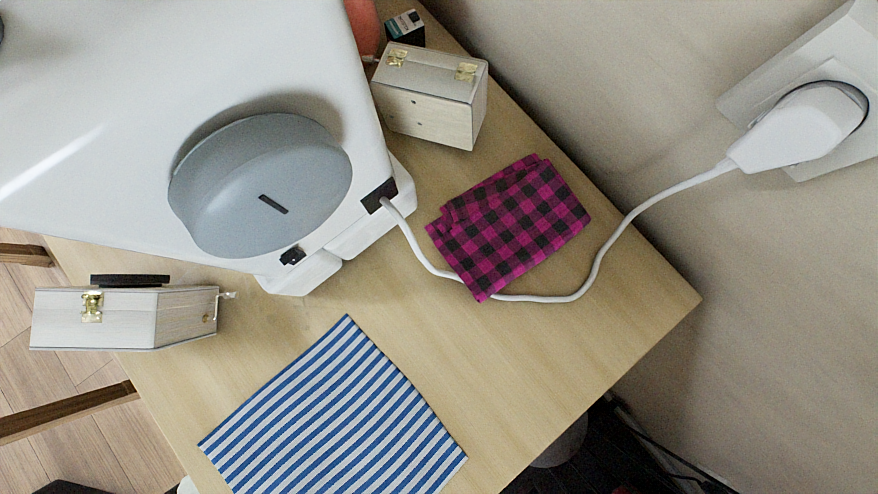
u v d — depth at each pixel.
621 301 0.356
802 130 0.176
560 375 0.341
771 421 0.429
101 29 0.087
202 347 0.345
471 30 0.406
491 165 0.385
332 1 0.108
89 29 0.087
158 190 0.119
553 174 0.367
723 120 0.240
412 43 0.395
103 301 0.270
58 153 0.090
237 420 0.331
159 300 0.273
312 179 0.127
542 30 0.319
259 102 0.118
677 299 0.356
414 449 0.327
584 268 0.362
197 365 0.342
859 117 0.168
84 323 0.269
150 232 0.132
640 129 0.302
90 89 0.087
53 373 1.040
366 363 0.342
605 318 0.352
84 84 0.086
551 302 0.352
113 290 0.271
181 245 0.151
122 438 1.005
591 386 0.339
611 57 0.279
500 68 0.408
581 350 0.346
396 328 0.350
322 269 0.312
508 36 0.361
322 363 0.342
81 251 0.364
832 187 0.213
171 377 0.340
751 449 0.519
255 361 0.343
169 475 0.987
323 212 0.156
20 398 1.026
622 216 0.374
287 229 0.146
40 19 0.087
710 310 0.385
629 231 0.370
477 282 0.341
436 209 0.375
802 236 0.248
